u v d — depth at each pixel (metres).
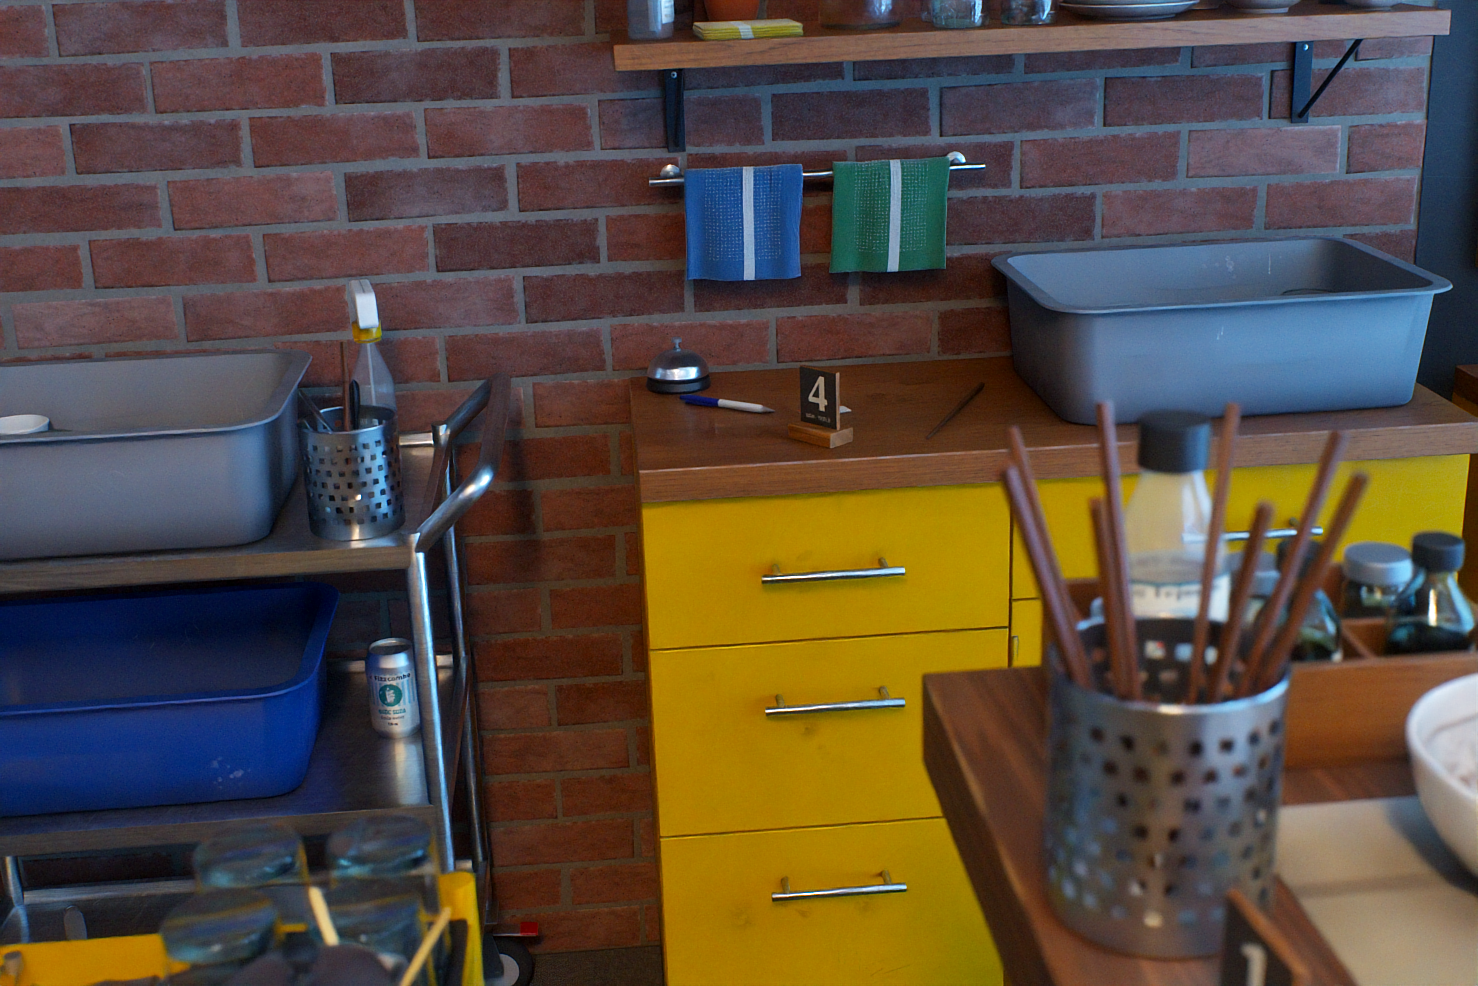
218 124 2.319
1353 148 2.451
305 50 2.302
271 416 2.001
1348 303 2.133
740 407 2.278
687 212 2.337
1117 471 0.889
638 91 2.352
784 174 2.335
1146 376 2.143
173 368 2.280
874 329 2.477
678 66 2.098
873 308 2.470
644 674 2.615
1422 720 0.905
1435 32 2.159
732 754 2.214
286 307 2.401
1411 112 2.445
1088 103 2.402
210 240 2.366
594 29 2.323
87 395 2.279
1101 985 0.821
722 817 2.240
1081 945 0.853
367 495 2.038
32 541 2.016
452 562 2.437
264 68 2.301
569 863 2.702
